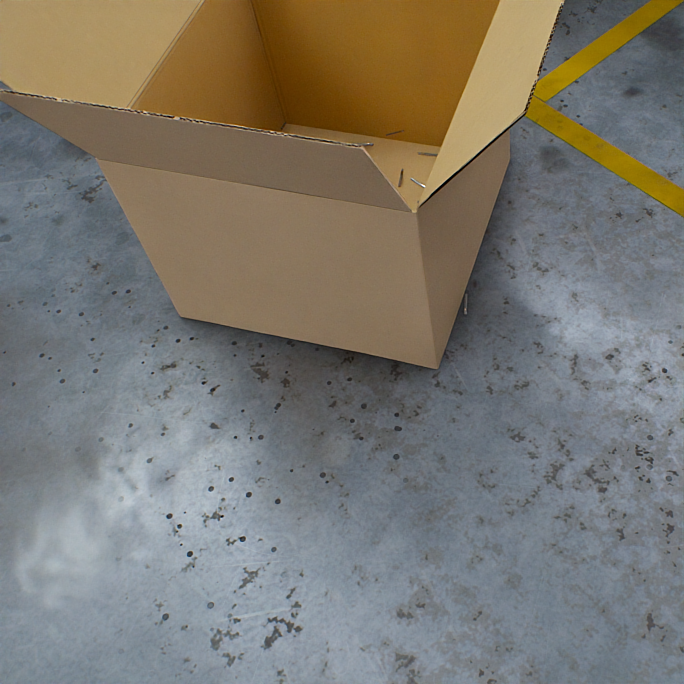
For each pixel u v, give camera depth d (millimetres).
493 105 878
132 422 1166
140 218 1078
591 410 1133
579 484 1078
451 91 1308
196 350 1224
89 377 1210
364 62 1308
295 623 1005
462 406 1148
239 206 1003
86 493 1112
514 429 1125
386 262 1013
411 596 1014
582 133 1411
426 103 1341
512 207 1334
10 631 1020
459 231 1145
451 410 1146
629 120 1422
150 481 1116
